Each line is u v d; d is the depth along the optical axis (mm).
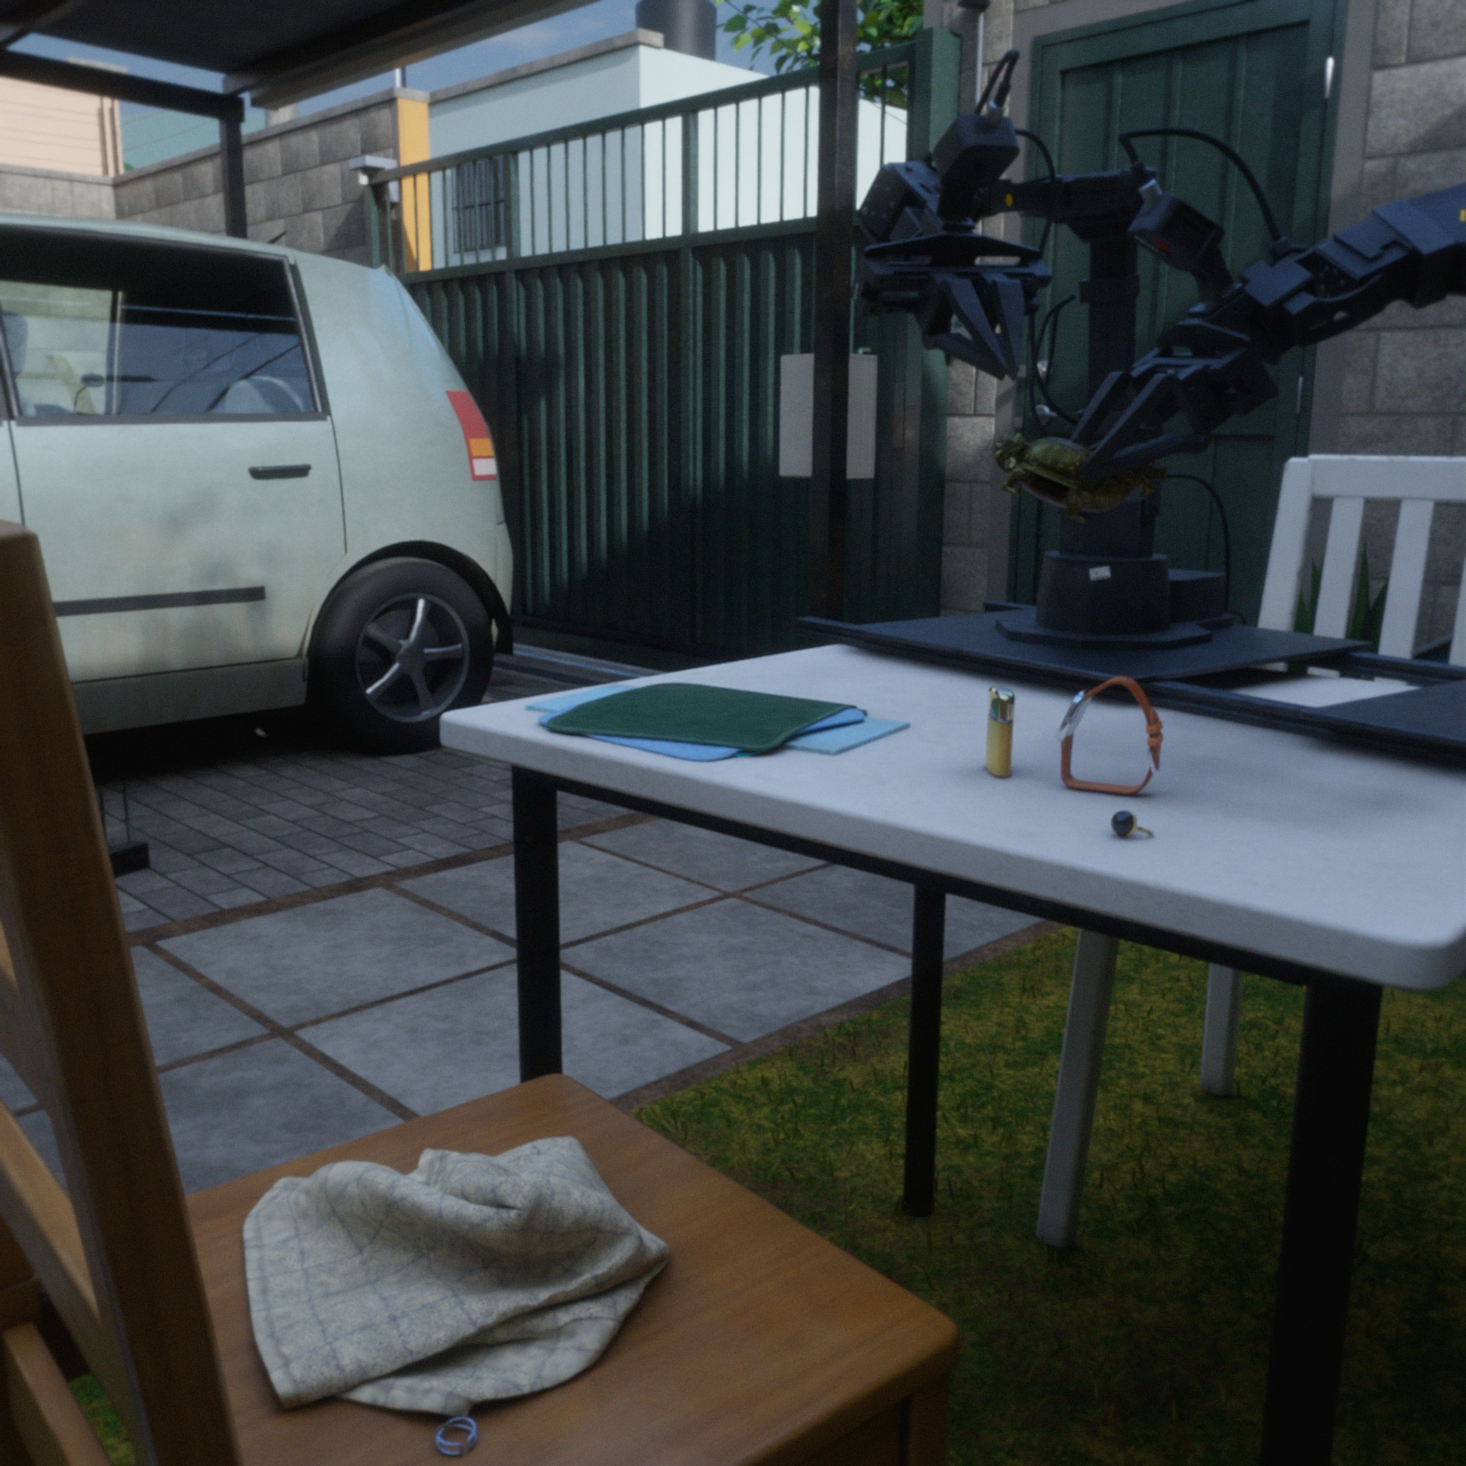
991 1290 1578
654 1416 723
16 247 4120
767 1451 703
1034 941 2662
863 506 4525
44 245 4089
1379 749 1042
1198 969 2529
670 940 2648
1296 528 1847
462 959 2545
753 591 4963
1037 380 1292
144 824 3402
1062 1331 1507
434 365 4114
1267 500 3672
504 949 2595
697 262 4916
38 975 442
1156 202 868
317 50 5375
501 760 1098
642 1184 945
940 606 4473
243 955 2555
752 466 4880
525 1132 1014
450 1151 938
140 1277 478
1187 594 1475
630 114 5036
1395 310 3360
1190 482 3820
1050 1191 1652
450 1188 828
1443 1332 1510
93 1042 455
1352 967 673
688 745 1023
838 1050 2186
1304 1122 746
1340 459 1822
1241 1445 1339
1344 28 3354
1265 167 3554
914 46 4120
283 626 3785
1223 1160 1864
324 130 6747
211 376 5028
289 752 4170
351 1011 2320
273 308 4829
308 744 4272
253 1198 924
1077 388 4029
